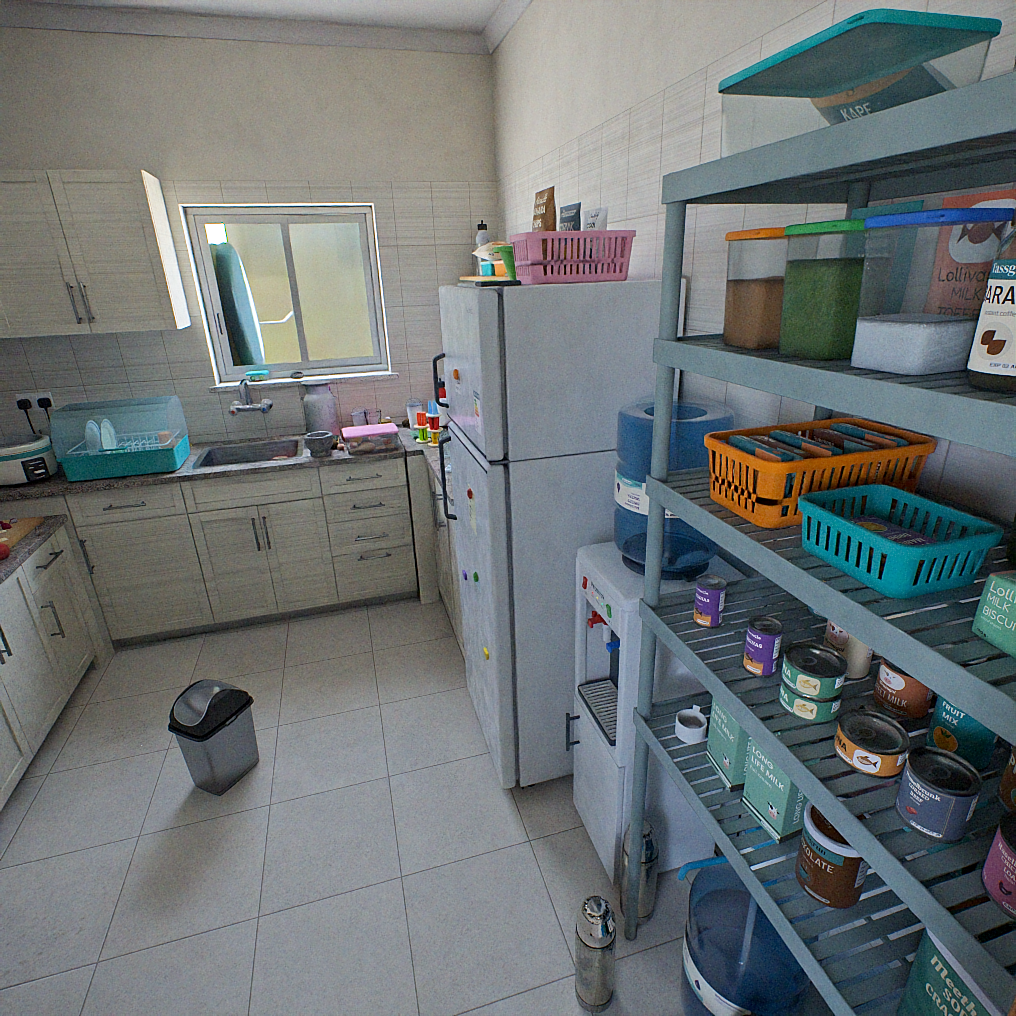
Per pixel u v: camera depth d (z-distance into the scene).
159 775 2.182
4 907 1.736
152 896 1.753
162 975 1.553
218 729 2.005
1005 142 0.701
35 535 2.398
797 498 0.891
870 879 0.964
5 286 2.509
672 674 1.482
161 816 2.015
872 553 0.758
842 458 0.874
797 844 1.025
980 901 0.731
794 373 0.735
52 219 2.469
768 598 1.239
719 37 1.367
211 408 3.163
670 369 1.041
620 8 1.758
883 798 0.772
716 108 1.409
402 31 2.779
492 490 1.616
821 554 0.802
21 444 2.544
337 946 1.607
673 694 1.507
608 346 1.565
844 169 0.873
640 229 1.814
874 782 0.796
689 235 1.578
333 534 2.993
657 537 1.159
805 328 0.807
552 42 2.249
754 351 0.907
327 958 1.579
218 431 3.212
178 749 2.300
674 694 1.508
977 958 0.600
